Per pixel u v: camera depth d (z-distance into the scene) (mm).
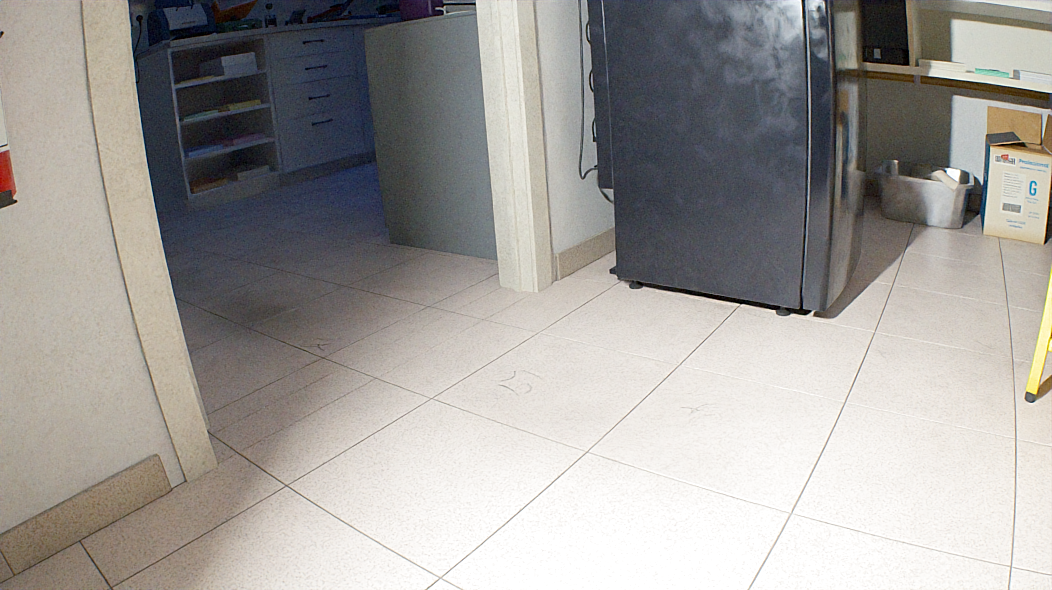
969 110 2061
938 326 1287
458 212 1982
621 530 833
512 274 1689
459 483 961
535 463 997
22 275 724
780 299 1380
